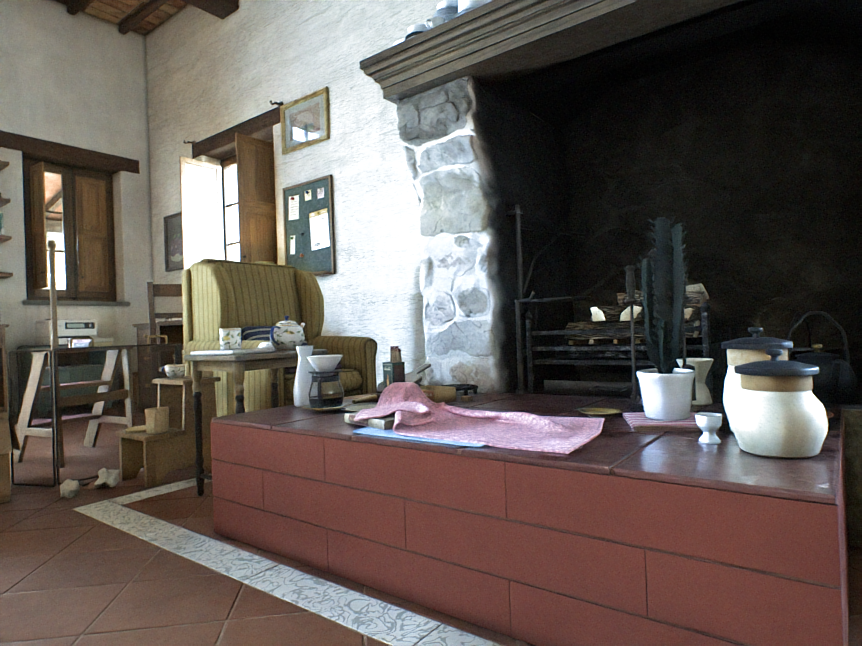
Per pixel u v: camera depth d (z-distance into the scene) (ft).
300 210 14.494
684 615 2.959
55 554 5.350
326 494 4.683
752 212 7.333
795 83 6.879
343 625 3.861
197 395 7.115
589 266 8.695
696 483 2.910
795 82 6.876
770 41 6.944
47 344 15.814
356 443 4.452
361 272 13.231
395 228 12.548
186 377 8.622
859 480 4.803
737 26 5.815
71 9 17.406
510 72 6.676
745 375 3.420
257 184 15.188
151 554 5.257
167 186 18.751
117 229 18.930
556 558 3.406
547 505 3.436
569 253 8.885
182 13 17.958
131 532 5.876
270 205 15.474
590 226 8.682
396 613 3.988
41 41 16.977
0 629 3.970
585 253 8.735
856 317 6.668
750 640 2.771
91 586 4.623
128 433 7.874
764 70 7.034
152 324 10.729
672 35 5.949
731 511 2.813
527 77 6.827
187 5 17.763
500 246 7.162
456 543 3.867
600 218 8.584
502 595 3.646
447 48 6.540
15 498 7.334
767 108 7.095
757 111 7.169
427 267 7.633
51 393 7.775
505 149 7.343
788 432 3.183
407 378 6.893
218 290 9.458
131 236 18.929
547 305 8.124
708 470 3.053
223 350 6.798
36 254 16.837
